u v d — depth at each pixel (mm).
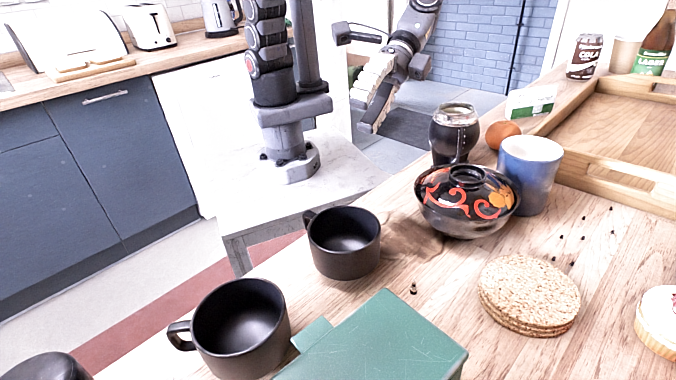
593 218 498
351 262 396
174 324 334
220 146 1870
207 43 1759
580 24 1109
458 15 3300
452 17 3349
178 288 1626
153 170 1701
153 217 1786
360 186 824
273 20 687
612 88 830
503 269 412
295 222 775
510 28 3033
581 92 772
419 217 529
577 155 532
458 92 3462
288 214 756
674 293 334
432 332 292
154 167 1700
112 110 1490
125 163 1601
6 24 1474
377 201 571
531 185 476
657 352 334
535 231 486
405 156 2493
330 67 2052
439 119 575
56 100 1347
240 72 1800
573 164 542
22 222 1409
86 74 1375
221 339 369
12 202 1364
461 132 562
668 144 631
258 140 2028
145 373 358
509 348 351
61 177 1447
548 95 767
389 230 510
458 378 287
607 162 508
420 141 2653
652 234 464
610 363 331
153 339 390
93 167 1516
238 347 367
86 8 1763
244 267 780
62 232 1521
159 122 1641
